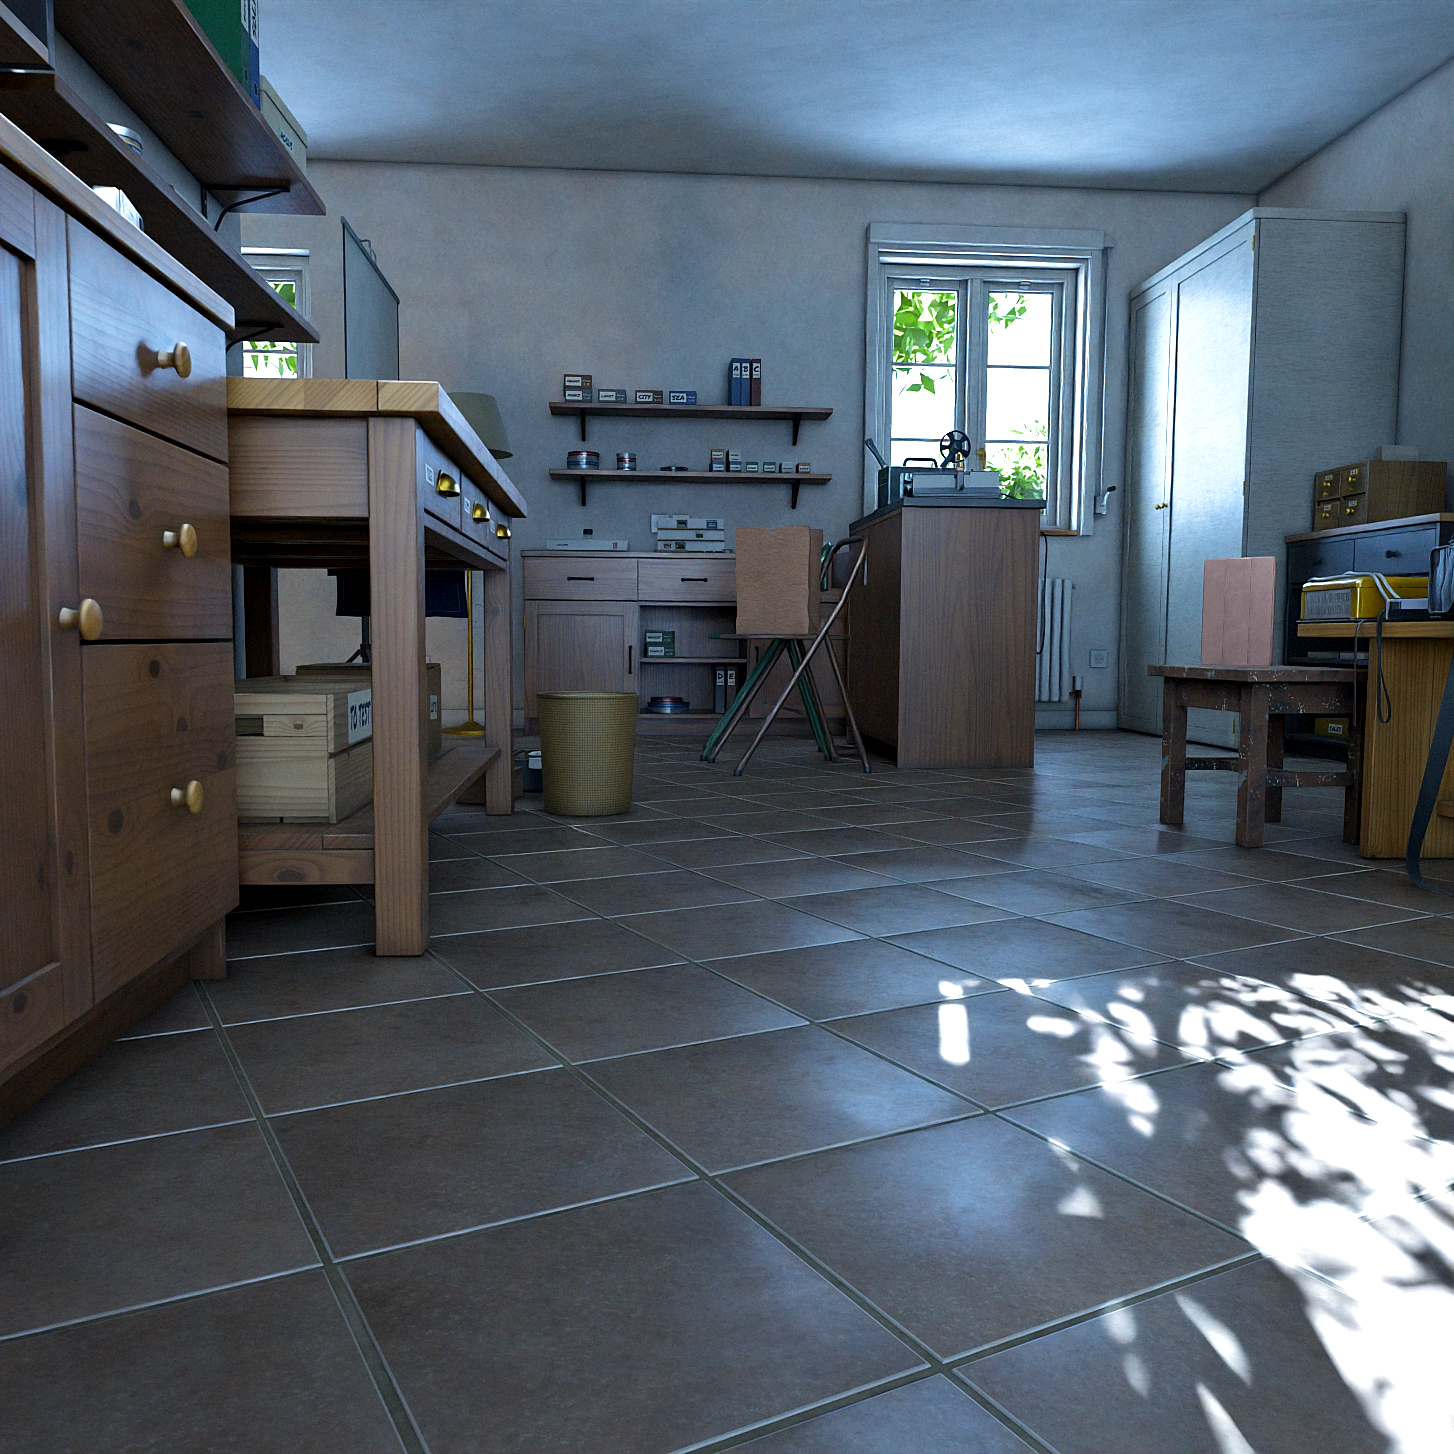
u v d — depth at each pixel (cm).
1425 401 475.6
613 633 550.2
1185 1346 78.9
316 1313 82.0
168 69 221.0
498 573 303.3
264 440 167.3
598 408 565.6
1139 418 592.1
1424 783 225.7
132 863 126.1
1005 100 498.5
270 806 180.8
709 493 592.8
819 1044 136.9
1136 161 561.2
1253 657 293.4
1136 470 595.6
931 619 424.3
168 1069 127.6
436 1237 92.6
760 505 595.3
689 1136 111.4
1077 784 382.9
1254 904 210.9
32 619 106.5
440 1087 123.5
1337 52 455.8
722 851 259.2
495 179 573.2
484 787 329.1
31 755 106.4
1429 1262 89.8
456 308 576.5
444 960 171.0
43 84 161.0
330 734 180.8
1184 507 544.4
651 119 519.3
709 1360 77.0
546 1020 144.7
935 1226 94.7
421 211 571.7
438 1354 77.4
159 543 133.4
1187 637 541.4
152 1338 79.0
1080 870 240.8
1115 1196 100.1
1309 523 493.4
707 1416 71.5
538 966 168.2
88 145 178.9
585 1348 78.2
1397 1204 99.4
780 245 586.1
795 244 586.6
